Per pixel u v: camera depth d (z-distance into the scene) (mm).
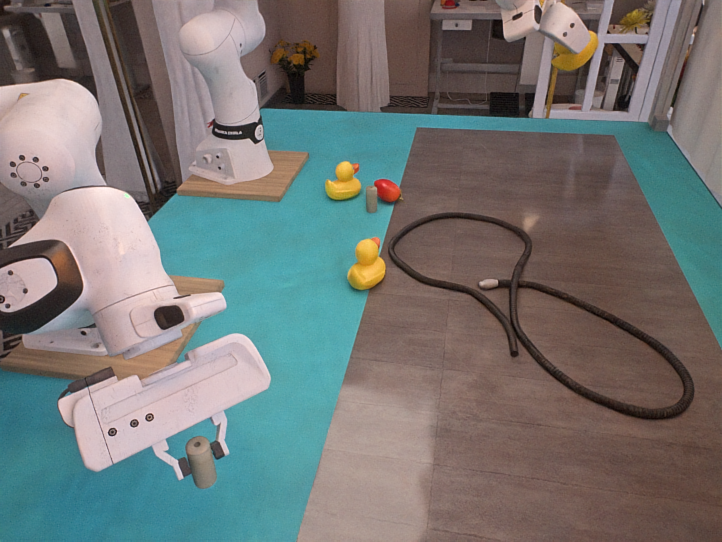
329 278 1053
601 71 4426
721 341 881
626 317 934
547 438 736
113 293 544
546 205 1265
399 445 733
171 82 2603
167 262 1115
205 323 954
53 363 858
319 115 1815
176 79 2573
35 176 655
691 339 885
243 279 1059
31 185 662
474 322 934
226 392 590
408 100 4561
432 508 658
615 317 915
